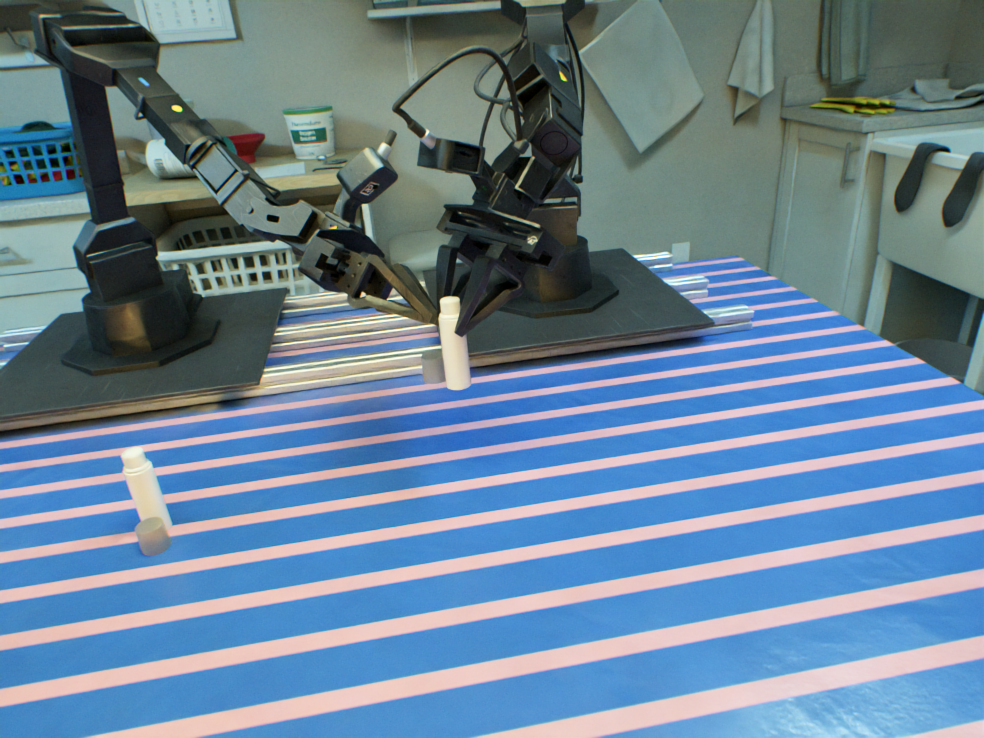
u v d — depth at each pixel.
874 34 2.378
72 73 0.804
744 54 2.256
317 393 0.914
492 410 0.841
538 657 0.506
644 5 2.142
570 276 1.021
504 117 0.648
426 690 0.487
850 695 0.461
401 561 0.609
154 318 0.959
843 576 0.558
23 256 1.874
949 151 1.794
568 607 0.548
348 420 0.843
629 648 0.508
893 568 0.562
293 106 2.169
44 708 0.496
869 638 0.502
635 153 2.418
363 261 0.639
